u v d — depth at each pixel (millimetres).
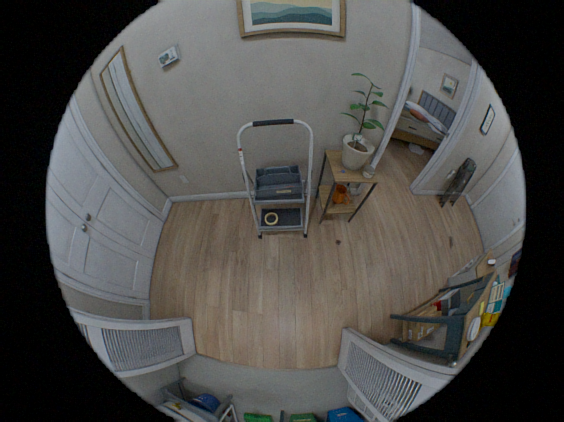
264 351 719
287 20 257
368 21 179
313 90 615
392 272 989
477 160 635
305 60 464
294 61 472
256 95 638
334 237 1221
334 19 223
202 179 1218
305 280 1039
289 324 851
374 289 936
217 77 508
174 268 1074
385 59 359
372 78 490
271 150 993
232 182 1281
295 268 1096
